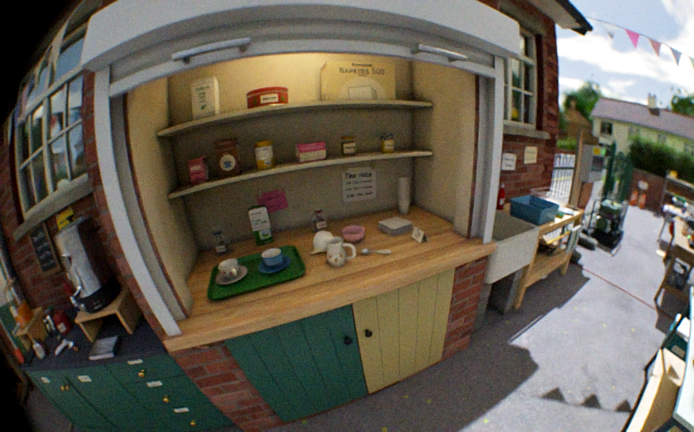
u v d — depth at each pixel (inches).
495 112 31.69
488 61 28.12
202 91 27.33
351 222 53.25
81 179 22.37
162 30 8.58
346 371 41.98
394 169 57.27
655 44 33.88
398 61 46.15
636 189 213.01
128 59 8.93
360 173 53.53
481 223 43.43
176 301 23.12
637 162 210.30
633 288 75.91
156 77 11.65
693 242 49.39
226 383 31.26
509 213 73.25
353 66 36.81
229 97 34.06
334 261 35.73
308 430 41.71
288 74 37.56
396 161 56.65
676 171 156.81
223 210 41.99
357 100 39.31
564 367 51.66
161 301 19.47
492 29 22.01
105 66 7.22
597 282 83.95
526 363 55.63
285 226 50.01
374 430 42.77
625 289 76.43
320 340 36.02
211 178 38.26
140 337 24.40
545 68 69.68
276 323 27.35
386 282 33.21
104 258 22.36
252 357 31.06
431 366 58.01
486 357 59.53
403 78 48.53
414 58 23.00
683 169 148.65
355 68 37.13
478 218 43.17
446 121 44.63
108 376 19.01
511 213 71.36
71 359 13.18
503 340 64.33
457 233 46.80
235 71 32.33
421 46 20.34
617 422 31.55
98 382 17.61
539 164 87.92
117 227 14.44
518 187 85.97
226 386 31.32
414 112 52.78
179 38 11.30
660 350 36.65
